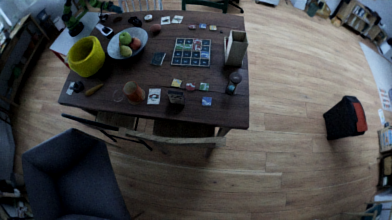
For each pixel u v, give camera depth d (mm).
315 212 1149
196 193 1296
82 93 831
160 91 828
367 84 1752
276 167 1365
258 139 1470
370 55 2055
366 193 1111
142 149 1437
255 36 1963
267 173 1348
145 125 1522
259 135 1484
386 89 1733
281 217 1173
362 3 1663
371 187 1127
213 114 784
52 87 1705
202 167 1382
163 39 966
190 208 1244
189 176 1353
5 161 1074
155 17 1057
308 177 1305
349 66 1865
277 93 1650
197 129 1047
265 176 1338
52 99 1634
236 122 769
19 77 1548
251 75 1729
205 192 1299
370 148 1349
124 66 893
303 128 1500
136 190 1293
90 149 991
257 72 1745
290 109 1581
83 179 864
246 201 1258
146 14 1076
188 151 1435
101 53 840
